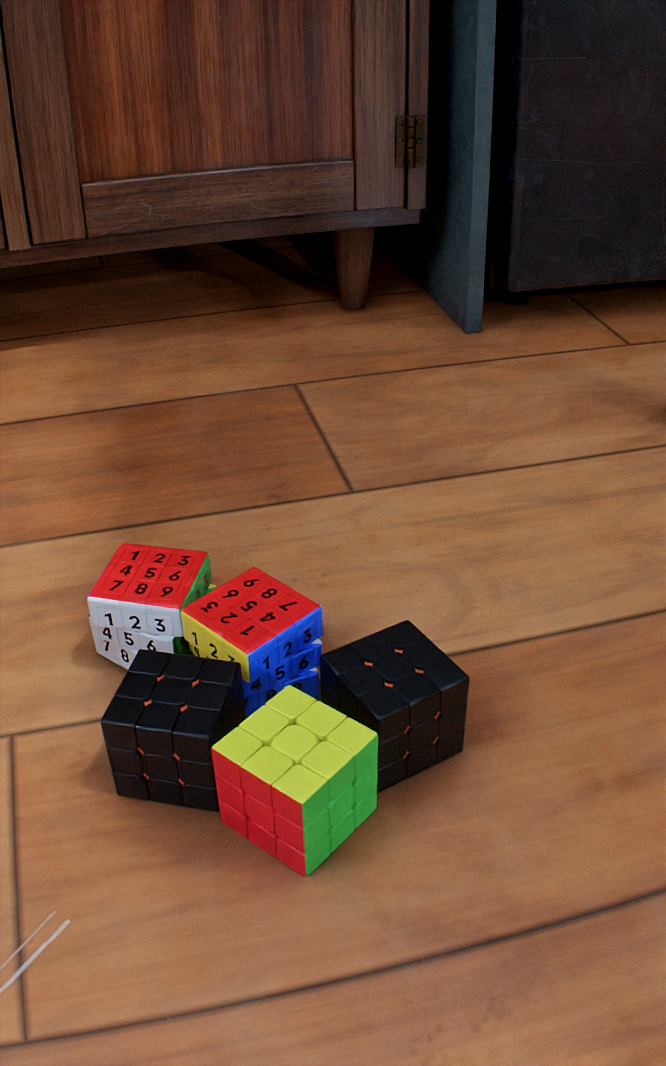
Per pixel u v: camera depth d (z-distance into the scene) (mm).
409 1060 385
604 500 739
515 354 957
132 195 878
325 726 473
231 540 701
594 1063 379
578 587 651
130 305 1076
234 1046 391
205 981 417
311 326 1018
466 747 535
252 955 429
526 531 706
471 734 543
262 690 542
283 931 440
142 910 449
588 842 478
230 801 475
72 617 630
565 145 895
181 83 841
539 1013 401
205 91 850
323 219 955
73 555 687
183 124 862
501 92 904
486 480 764
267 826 463
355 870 468
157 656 515
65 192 860
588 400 876
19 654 601
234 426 840
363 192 934
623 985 410
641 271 991
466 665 590
